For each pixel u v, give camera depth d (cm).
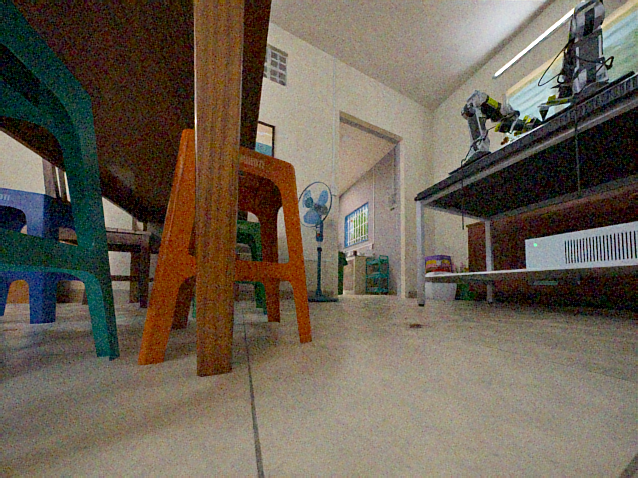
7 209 74.7
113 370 29.8
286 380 27.2
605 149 94.8
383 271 416.5
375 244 444.1
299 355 37.4
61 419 18.8
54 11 42.4
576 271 92.0
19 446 15.6
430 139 313.1
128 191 122.8
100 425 18.0
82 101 31.0
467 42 228.4
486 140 117.5
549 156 100.2
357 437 17.0
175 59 51.1
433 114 317.1
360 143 389.3
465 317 91.2
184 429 17.7
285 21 212.2
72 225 88.2
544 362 35.2
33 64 23.9
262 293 93.8
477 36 222.9
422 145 304.9
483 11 202.8
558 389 25.6
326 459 14.7
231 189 30.5
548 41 198.3
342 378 28.0
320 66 236.4
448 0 195.4
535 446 16.2
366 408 21.1
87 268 29.9
